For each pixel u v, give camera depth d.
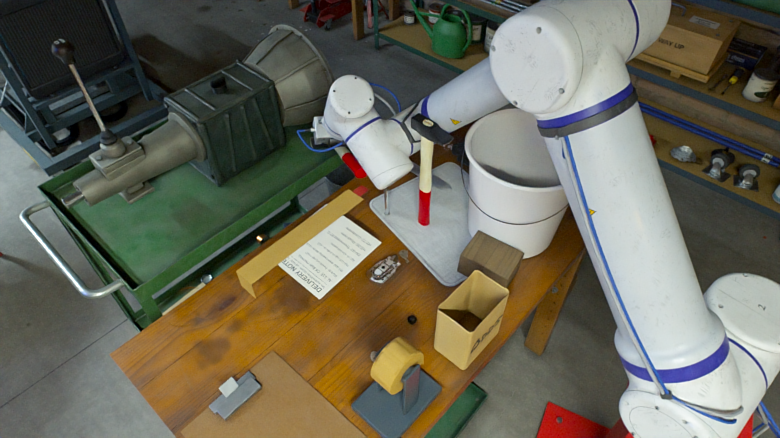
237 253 2.109
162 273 1.203
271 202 1.361
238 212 1.374
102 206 1.396
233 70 1.435
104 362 1.951
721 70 2.289
